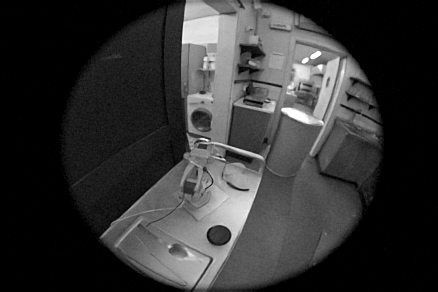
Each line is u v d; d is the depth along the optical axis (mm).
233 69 1206
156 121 540
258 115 1488
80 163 257
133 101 395
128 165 448
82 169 266
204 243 326
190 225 379
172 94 557
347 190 1398
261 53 1443
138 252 253
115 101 327
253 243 925
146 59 359
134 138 456
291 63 1504
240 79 1527
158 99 504
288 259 741
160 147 607
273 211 1232
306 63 5553
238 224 395
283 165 1605
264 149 2261
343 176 1491
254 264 738
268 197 1399
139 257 239
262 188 1518
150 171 595
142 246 276
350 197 1273
